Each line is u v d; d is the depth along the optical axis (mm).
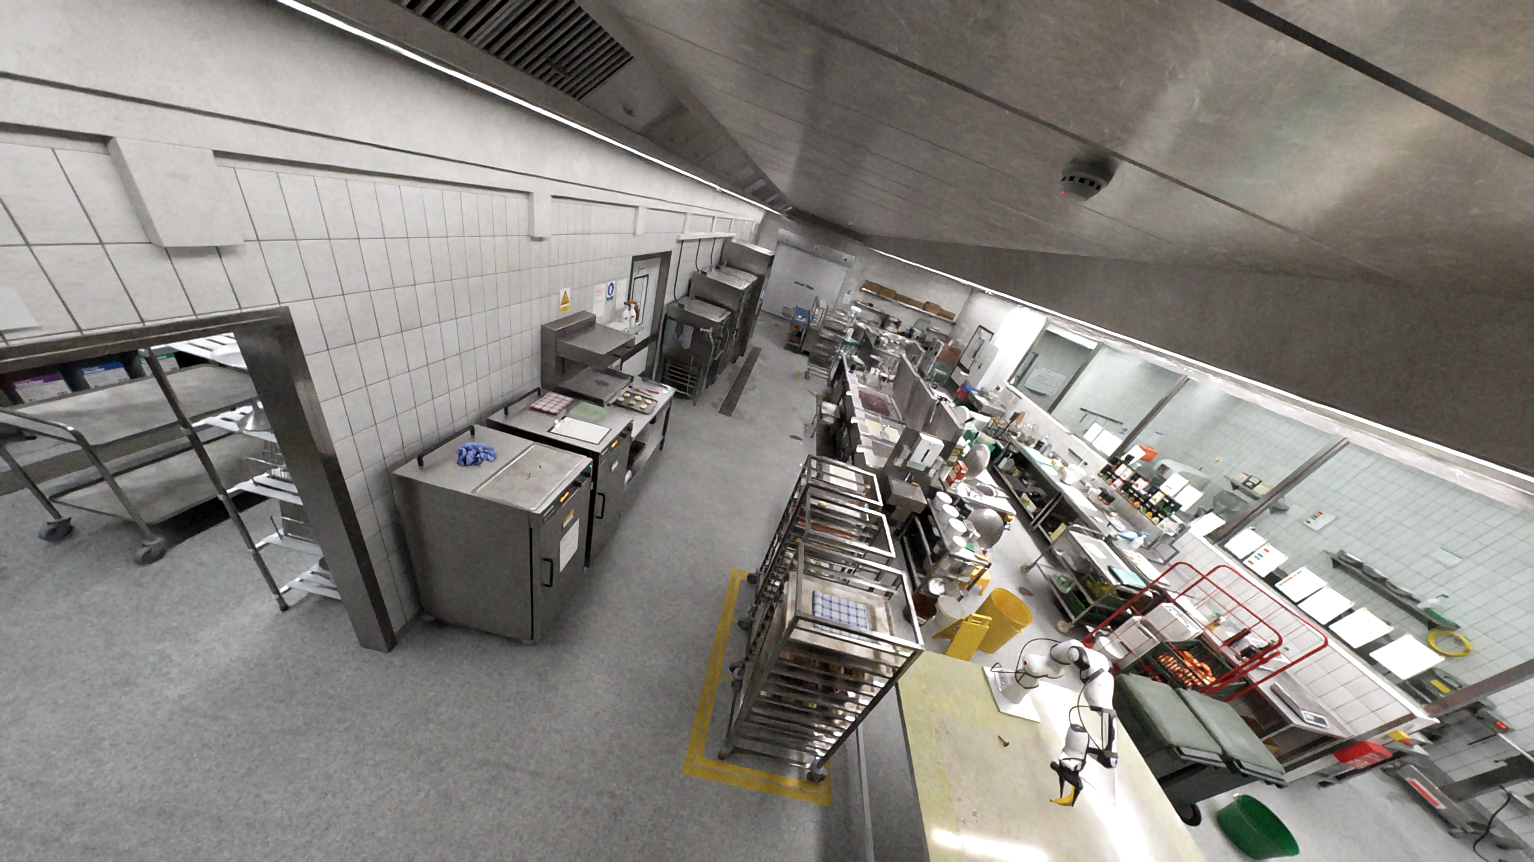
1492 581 4452
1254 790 3500
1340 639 4912
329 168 1355
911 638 3701
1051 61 594
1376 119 471
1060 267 2257
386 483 1971
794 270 12761
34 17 779
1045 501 6444
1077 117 722
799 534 2642
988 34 587
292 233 1313
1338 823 3491
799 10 721
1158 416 7603
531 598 2291
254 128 1131
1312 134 537
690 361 5810
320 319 1470
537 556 2098
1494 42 342
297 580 2382
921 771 1958
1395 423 1028
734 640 3120
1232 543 4404
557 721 2335
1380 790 3985
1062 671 2305
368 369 1703
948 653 3534
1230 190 775
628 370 5097
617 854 1968
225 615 2257
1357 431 3722
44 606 2056
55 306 932
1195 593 4466
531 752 2184
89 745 1740
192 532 2552
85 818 1590
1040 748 2266
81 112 870
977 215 2016
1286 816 3381
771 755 2383
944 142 1118
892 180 1960
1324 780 3634
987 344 10309
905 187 2003
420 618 2536
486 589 2264
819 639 1857
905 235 5394
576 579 2819
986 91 754
